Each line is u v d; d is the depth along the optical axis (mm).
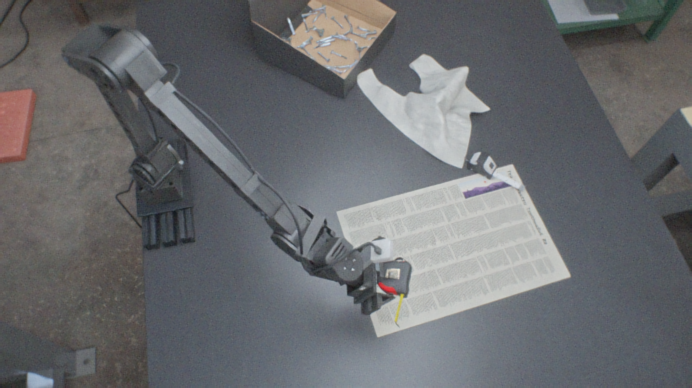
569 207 1291
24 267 2135
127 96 907
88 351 1968
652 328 1149
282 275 1196
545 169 1342
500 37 1561
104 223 2236
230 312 1153
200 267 1201
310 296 1173
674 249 1241
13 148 2346
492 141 1381
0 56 2681
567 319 1157
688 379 1097
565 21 2581
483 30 1573
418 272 1204
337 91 1426
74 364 1933
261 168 1330
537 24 1590
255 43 1533
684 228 2269
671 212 2092
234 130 1384
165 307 1155
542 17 1605
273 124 1395
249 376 1089
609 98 2608
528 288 1189
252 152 1352
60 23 2797
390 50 1528
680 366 1110
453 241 1242
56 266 2140
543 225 1266
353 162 1343
